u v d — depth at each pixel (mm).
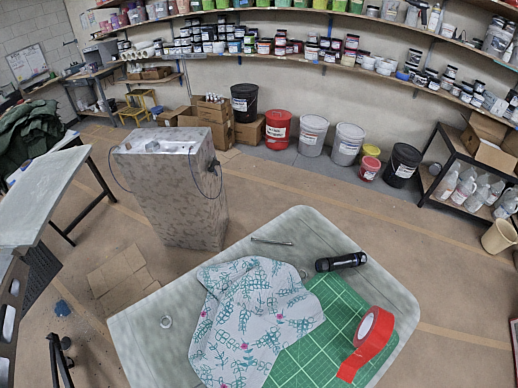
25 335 930
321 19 1459
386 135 1940
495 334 847
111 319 352
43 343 925
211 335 318
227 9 1379
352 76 1707
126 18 1746
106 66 2339
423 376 810
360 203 1738
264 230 501
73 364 870
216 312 371
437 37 969
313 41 1539
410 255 1367
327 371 292
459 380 734
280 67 1943
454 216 1592
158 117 2681
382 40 1363
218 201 1294
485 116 1146
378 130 1948
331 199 1776
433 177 1770
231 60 2084
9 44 1653
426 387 764
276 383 284
